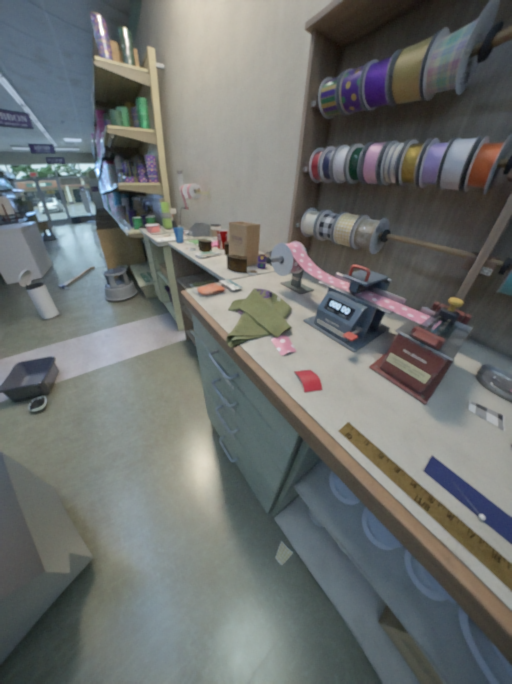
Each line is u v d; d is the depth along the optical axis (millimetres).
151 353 1744
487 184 368
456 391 383
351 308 477
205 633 555
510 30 295
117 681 481
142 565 686
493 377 408
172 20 1247
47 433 1084
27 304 2368
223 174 1346
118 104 2115
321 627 575
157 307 2428
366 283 456
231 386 623
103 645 520
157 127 1777
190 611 595
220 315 591
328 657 525
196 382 1507
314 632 565
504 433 302
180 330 2044
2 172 4433
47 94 3284
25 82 2907
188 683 483
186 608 600
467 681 303
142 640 532
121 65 1410
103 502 849
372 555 439
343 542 464
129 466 997
